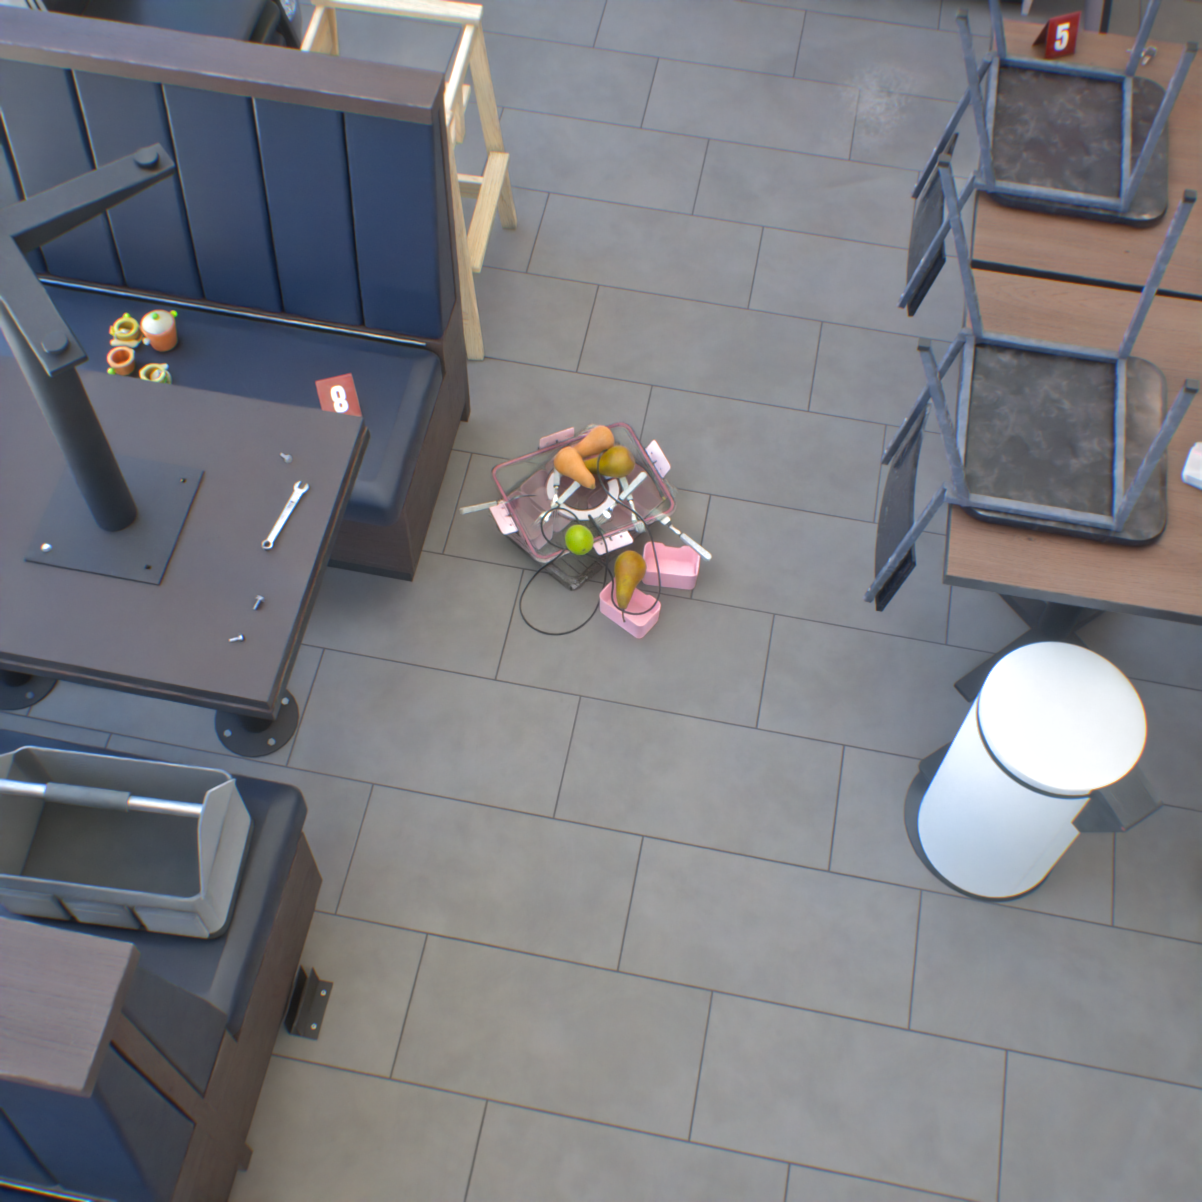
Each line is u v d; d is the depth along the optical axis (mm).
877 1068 3043
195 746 3368
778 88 4454
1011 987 3130
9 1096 2106
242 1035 2711
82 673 2598
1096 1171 2952
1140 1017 3104
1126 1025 3095
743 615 3561
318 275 3272
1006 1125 2992
